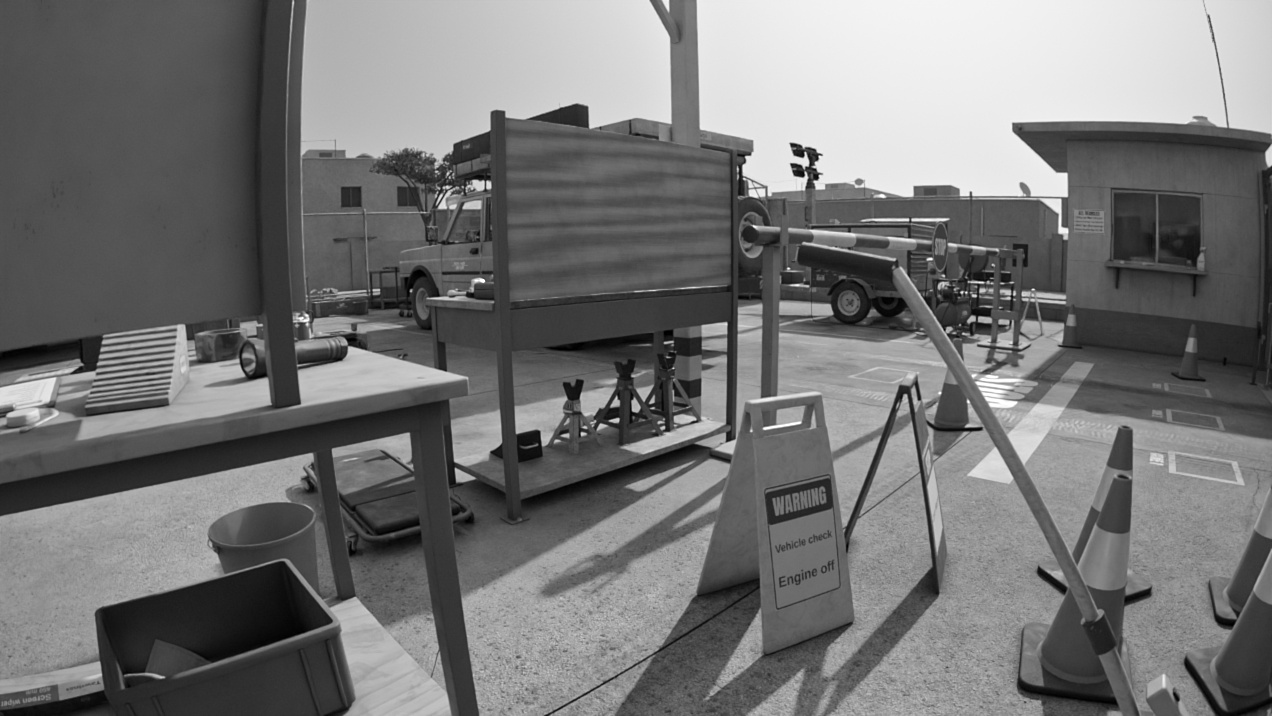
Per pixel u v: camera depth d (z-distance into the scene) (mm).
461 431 3453
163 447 527
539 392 4445
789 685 1309
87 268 475
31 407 588
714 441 3220
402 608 1636
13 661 1000
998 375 4787
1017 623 1440
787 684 1313
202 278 567
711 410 3864
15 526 1782
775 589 1452
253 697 764
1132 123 5244
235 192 579
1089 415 3443
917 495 2388
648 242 2581
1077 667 1135
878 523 2153
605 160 2362
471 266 7426
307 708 831
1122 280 6064
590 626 1580
